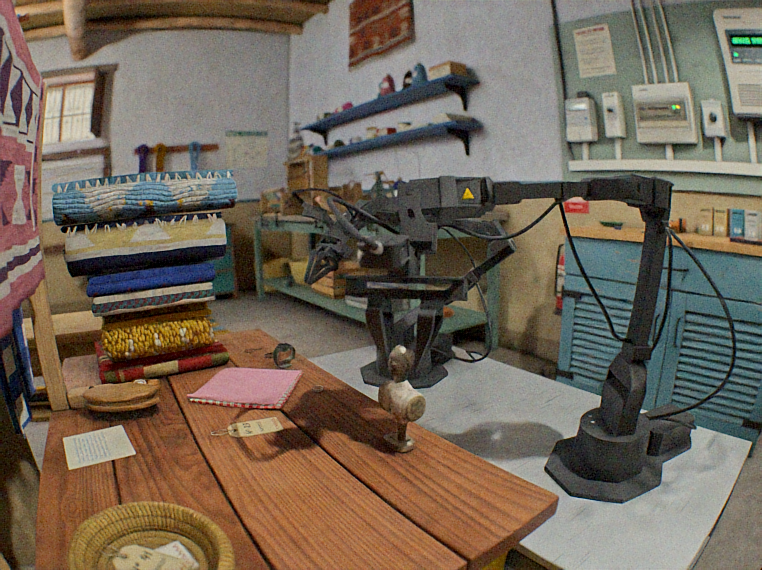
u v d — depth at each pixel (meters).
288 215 3.160
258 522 0.392
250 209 4.495
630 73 1.580
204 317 0.823
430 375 1.029
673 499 0.456
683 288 1.223
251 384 0.751
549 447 0.678
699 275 1.165
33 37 2.496
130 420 0.592
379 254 0.452
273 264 4.579
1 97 0.251
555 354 2.203
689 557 0.330
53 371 0.570
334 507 0.426
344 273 3.238
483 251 2.565
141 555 0.295
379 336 0.539
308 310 3.599
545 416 0.794
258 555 0.339
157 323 0.764
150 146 3.768
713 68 1.215
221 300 4.058
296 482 0.473
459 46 2.455
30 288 0.411
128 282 0.700
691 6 1.193
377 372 1.061
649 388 1.356
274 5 3.395
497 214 2.304
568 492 0.536
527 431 0.744
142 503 0.351
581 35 1.738
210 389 0.721
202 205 0.785
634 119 1.625
